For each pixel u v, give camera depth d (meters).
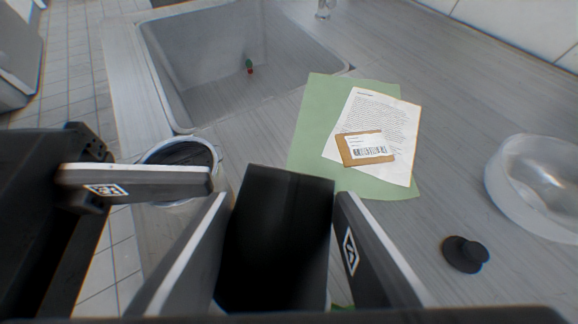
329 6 0.572
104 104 1.673
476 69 0.410
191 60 0.753
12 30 1.795
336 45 0.544
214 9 0.675
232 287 0.076
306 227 0.079
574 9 0.296
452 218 0.293
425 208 0.300
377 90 0.443
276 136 0.372
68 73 1.891
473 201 0.307
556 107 0.340
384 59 0.511
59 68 1.931
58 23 2.408
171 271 0.051
